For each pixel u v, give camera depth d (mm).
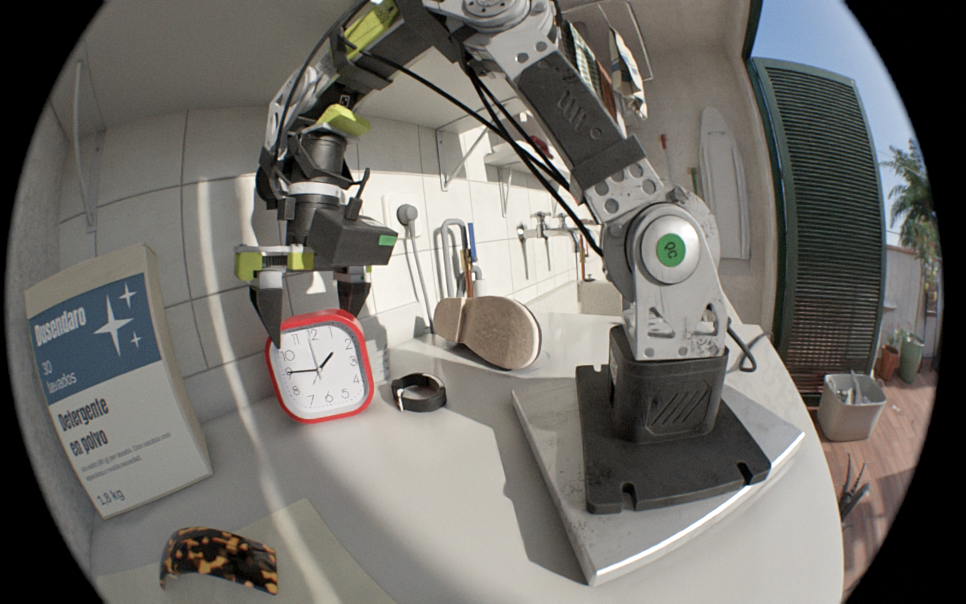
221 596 63
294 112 209
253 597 74
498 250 788
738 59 834
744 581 53
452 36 157
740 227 1261
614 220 155
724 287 1446
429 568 120
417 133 548
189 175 238
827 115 492
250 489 165
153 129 172
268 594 80
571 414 228
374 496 178
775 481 100
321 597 91
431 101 445
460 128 599
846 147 454
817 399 864
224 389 283
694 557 87
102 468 63
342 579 106
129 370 114
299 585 94
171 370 160
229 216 297
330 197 254
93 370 79
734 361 267
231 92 232
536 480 183
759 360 248
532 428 218
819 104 508
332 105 232
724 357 138
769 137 886
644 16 957
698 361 142
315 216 214
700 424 149
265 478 182
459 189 657
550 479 165
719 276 1457
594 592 91
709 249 136
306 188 236
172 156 210
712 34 876
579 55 539
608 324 484
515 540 136
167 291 232
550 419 226
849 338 676
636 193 140
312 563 113
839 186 596
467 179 677
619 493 128
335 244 204
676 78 1271
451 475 198
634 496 126
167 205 219
